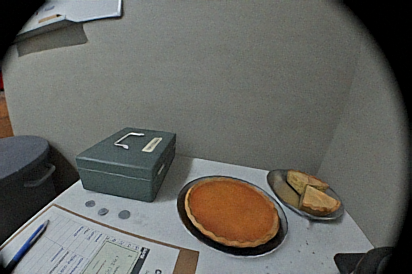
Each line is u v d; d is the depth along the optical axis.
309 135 0.512
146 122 0.587
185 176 0.448
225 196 0.339
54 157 0.752
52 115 0.637
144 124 0.592
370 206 0.305
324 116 0.474
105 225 0.261
